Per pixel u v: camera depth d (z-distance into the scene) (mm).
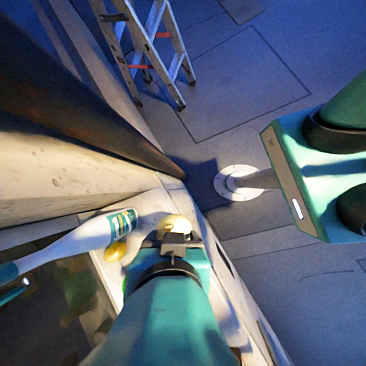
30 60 88
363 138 175
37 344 535
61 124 133
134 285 90
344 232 218
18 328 518
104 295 277
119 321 56
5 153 112
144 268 94
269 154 299
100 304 804
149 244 132
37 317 572
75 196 154
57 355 563
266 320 937
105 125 162
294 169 241
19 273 118
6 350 473
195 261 104
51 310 618
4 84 87
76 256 1009
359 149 198
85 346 650
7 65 81
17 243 194
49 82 101
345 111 169
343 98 168
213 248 677
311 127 212
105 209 343
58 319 622
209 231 899
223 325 270
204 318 56
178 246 109
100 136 172
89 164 199
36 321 564
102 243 205
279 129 245
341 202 214
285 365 633
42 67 94
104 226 211
